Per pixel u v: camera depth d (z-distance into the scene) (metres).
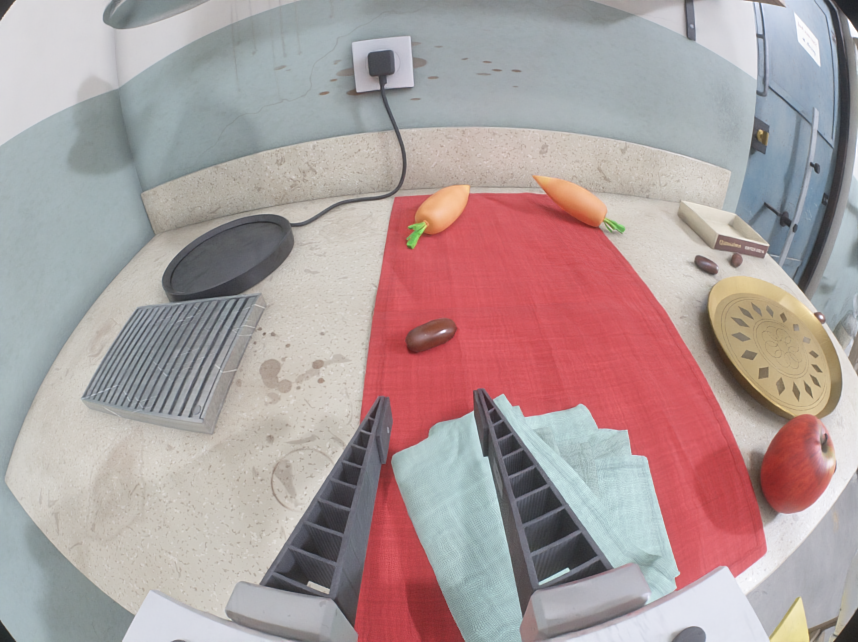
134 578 0.103
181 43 0.293
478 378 0.231
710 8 0.202
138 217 0.471
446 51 0.371
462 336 0.260
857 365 0.412
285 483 0.177
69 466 0.152
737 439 0.160
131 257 0.463
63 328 0.288
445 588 0.119
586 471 0.160
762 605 0.309
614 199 0.482
